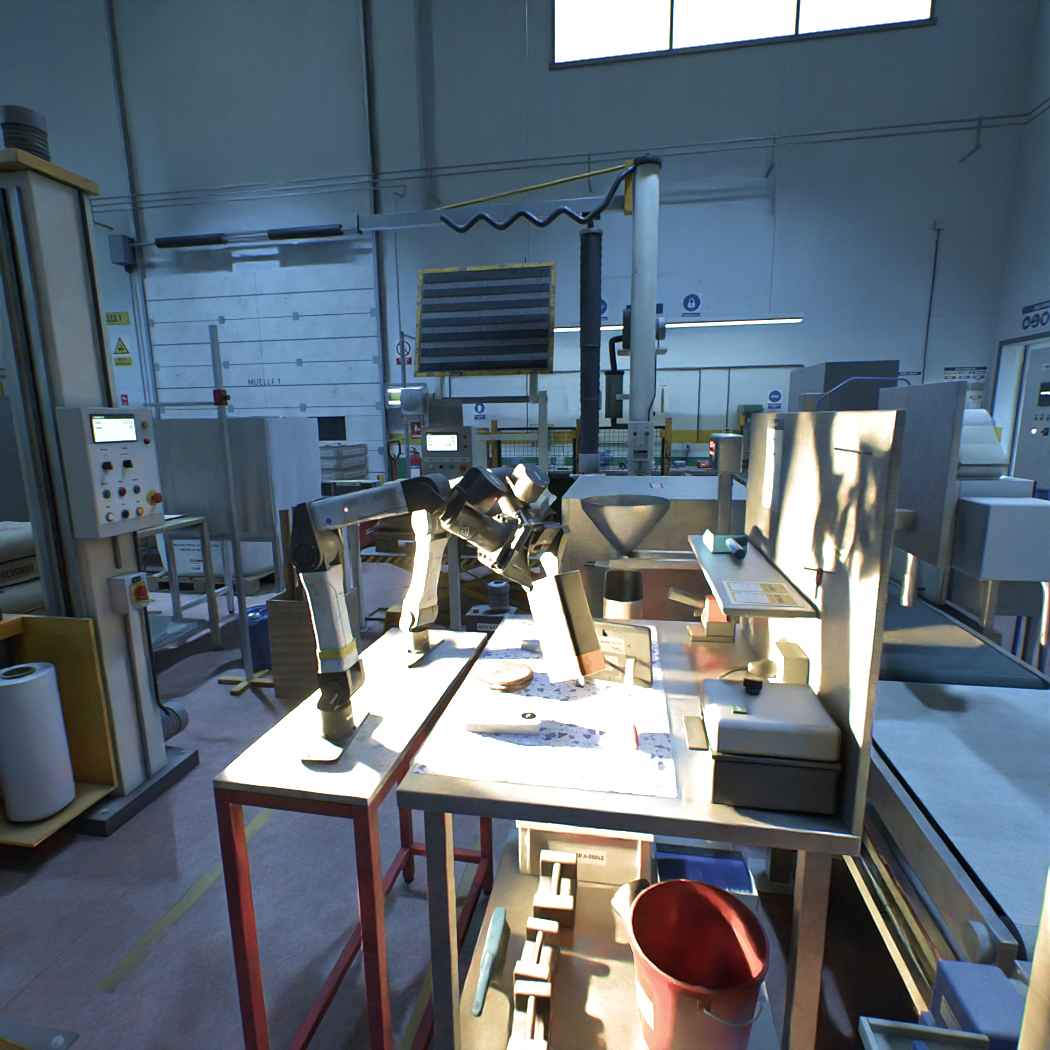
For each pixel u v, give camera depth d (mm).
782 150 6107
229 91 6971
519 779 1038
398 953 1675
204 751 2716
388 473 7425
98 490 2022
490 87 6475
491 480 1007
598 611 2447
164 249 7474
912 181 5960
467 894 1878
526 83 6406
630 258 6549
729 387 6618
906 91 5831
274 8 6713
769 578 1287
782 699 998
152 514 2254
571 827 1600
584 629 1113
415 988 1572
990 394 6146
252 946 1121
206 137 7119
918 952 1434
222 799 1049
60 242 1977
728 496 2149
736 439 1975
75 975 1623
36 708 1970
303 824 2216
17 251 1928
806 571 1138
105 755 2211
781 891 1866
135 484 2173
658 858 1705
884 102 5879
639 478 3064
